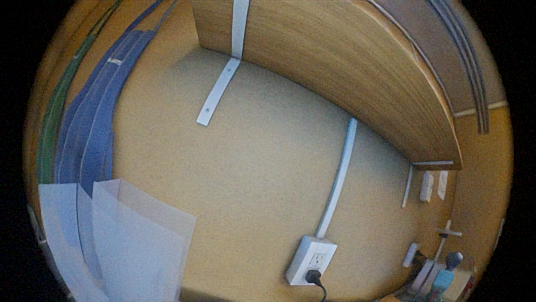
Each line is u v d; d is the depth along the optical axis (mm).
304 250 279
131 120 245
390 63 156
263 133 304
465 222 396
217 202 278
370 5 503
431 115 181
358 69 207
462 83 419
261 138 303
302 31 181
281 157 309
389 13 510
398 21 520
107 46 213
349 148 331
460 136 680
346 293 331
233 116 294
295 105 323
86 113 184
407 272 429
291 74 300
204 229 268
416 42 562
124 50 223
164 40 265
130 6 221
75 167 165
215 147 284
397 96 208
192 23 282
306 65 256
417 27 437
